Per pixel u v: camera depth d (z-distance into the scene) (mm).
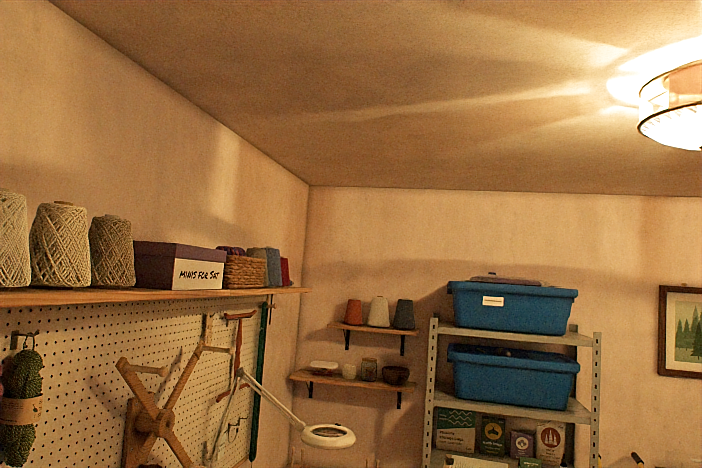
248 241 2124
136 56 1286
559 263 2632
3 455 965
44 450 1064
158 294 1127
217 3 1002
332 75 1320
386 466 2713
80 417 1165
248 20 1061
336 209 2917
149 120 1401
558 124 1579
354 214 2891
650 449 2458
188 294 1256
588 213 2627
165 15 1065
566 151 1873
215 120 1781
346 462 2760
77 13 1083
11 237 804
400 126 1712
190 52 1240
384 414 2743
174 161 1535
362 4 968
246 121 1779
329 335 2851
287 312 2688
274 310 2485
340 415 2792
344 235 2891
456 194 2780
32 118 1016
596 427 2110
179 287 1240
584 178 2288
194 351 1531
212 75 1377
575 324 2570
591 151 1850
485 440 2550
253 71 1330
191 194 1645
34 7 1007
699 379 2444
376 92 1418
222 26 1095
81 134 1150
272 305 2204
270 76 1356
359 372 2794
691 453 2420
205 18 1066
